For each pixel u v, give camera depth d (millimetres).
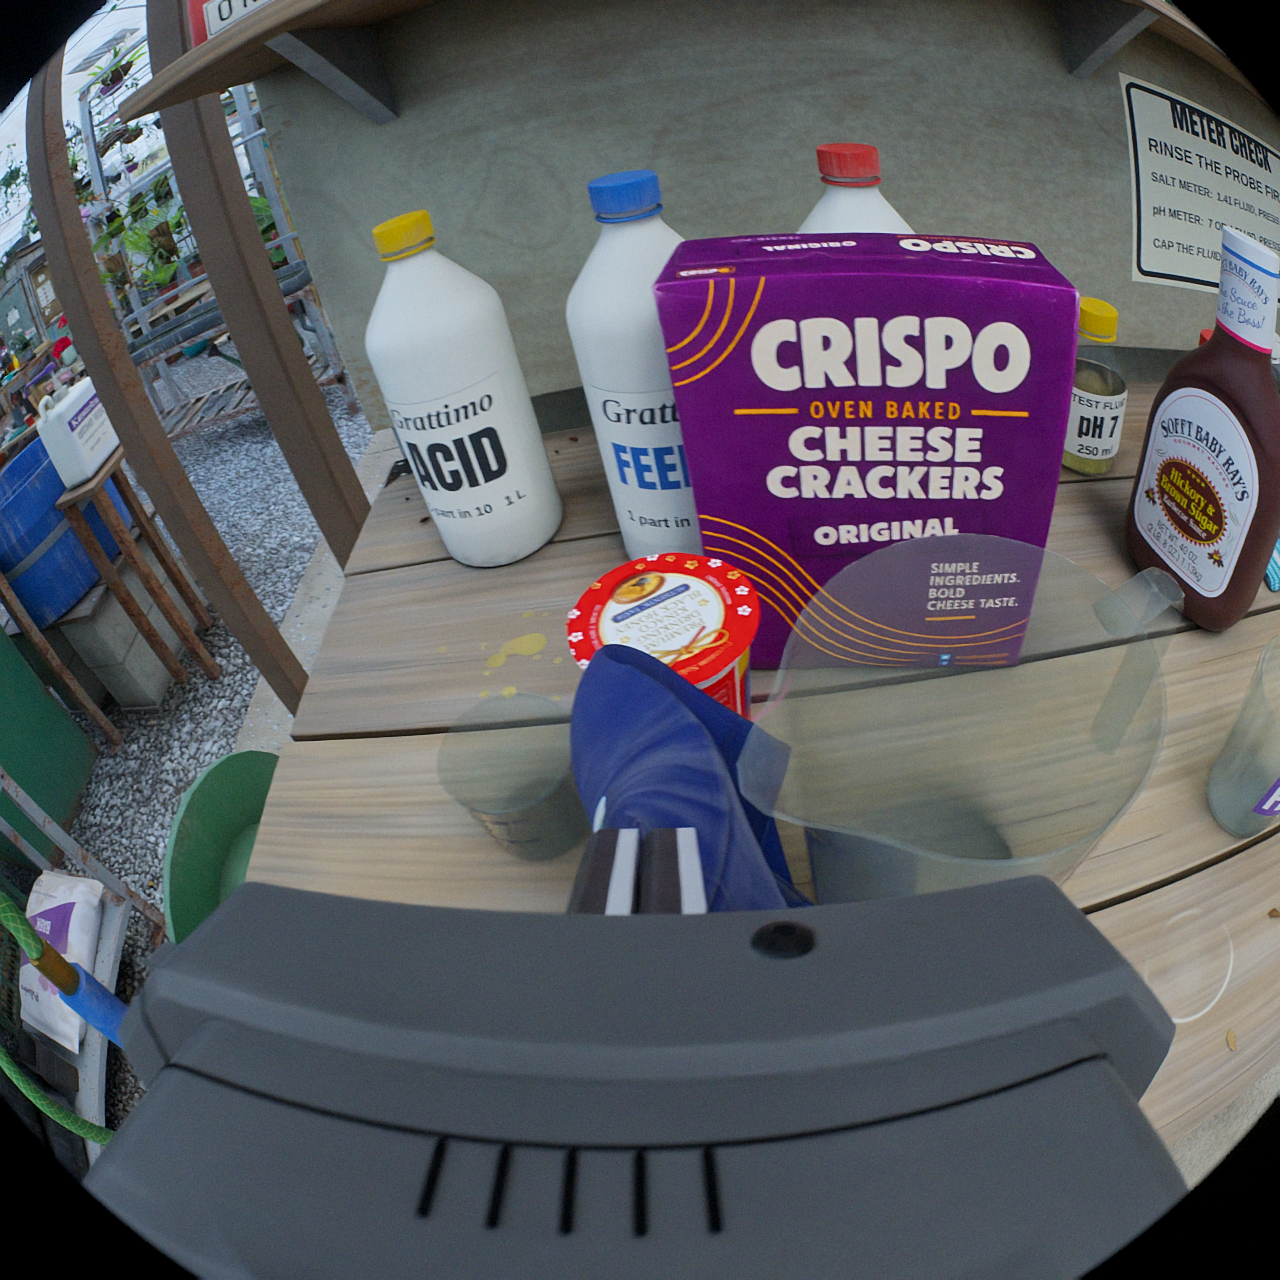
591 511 520
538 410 649
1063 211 428
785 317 248
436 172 438
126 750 1672
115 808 1515
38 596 1422
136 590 1734
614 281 330
